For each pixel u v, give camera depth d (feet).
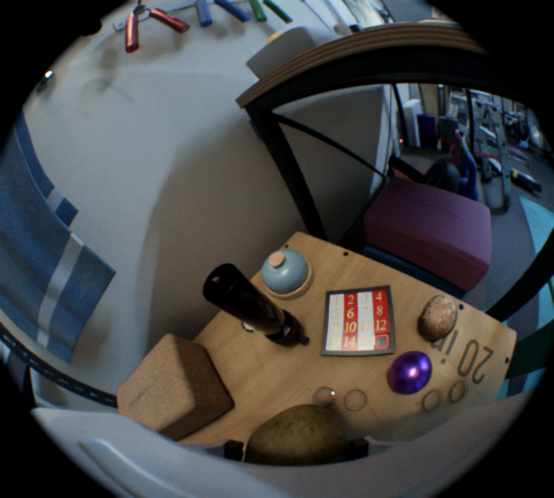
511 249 1.028
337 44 0.167
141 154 0.516
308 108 0.932
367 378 0.408
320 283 0.745
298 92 0.389
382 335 0.475
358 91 1.153
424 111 4.031
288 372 0.541
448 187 0.679
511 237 1.081
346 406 0.363
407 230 0.654
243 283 0.367
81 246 0.311
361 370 0.437
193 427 0.402
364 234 1.359
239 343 0.713
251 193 0.950
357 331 0.510
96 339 0.548
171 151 0.600
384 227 0.763
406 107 1.669
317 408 0.269
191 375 0.481
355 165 1.498
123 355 0.691
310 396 0.446
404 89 1.991
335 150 1.247
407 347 0.405
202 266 0.917
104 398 0.420
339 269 0.745
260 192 0.983
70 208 0.292
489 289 1.191
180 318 0.921
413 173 0.942
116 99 0.295
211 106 0.606
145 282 0.724
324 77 0.293
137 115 0.414
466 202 0.517
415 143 2.113
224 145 0.744
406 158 1.790
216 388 0.519
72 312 0.304
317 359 0.533
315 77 0.308
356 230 1.428
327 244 0.873
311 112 0.961
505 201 1.252
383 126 1.673
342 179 1.433
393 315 0.478
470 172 0.600
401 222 0.687
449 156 1.388
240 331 0.756
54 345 0.210
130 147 0.467
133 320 0.715
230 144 0.760
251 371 0.597
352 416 0.337
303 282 0.735
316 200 1.308
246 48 0.489
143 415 0.333
